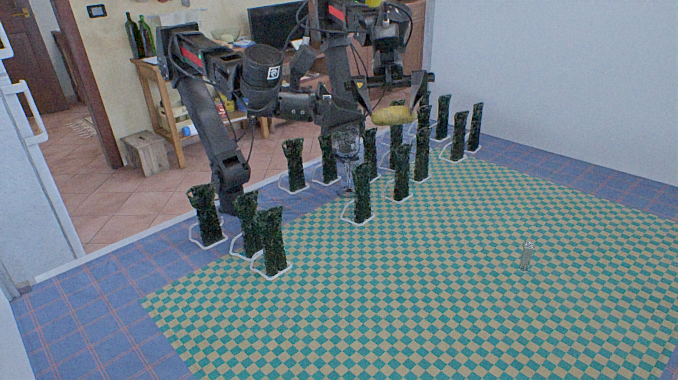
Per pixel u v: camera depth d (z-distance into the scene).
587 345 0.634
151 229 0.972
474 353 0.632
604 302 0.705
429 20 1.308
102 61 3.079
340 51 1.114
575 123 1.123
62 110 4.780
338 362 0.631
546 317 0.684
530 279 0.761
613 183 1.035
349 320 0.700
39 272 2.085
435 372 0.608
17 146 1.851
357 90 0.819
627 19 0.957
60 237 2.103
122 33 3.102
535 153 1.198
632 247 0.823
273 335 0.681
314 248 0.872
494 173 1.108
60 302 0.774
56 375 0.638
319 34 1.089
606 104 1.052
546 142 1.200
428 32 1.326
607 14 0.981
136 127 3.405
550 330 0.661
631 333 0.648
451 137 1.325
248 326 0.700
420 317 0.698
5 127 1.798
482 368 0.609
